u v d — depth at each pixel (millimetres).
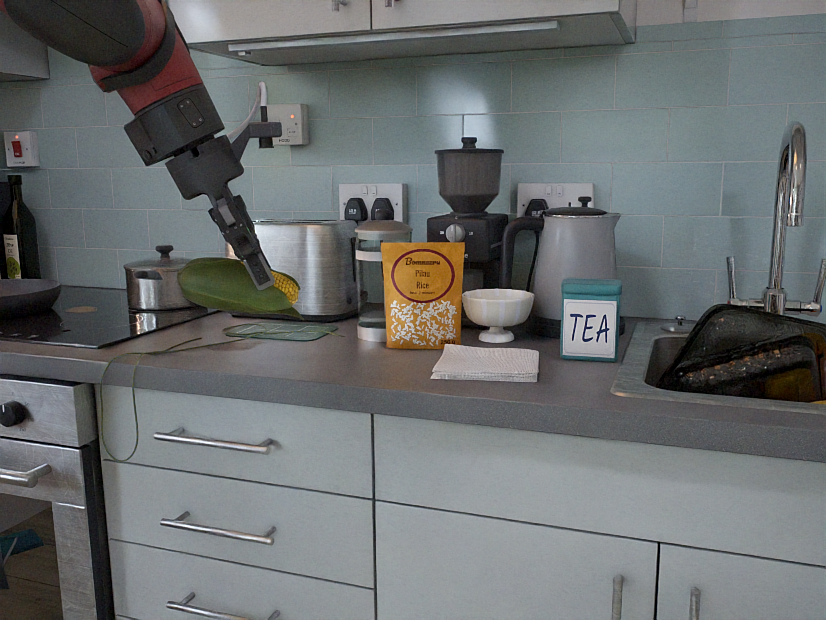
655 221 1460
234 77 1713
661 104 1421
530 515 1037
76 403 1230
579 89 1466
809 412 917
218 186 824
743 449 888
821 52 1319
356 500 1127
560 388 1028
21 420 1264
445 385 1046
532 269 1507
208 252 1817
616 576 973
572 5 1149
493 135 1537
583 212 1298
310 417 1129
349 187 1627
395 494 1102
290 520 1173
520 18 1180
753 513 936
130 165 1850
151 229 1862
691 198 1431
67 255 1965
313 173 1688
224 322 1492
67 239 1956
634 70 1426
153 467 1251
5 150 1975
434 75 1557
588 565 1021
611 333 1151
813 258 1379
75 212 1932
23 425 1273
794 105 1347
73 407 1229
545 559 1040
